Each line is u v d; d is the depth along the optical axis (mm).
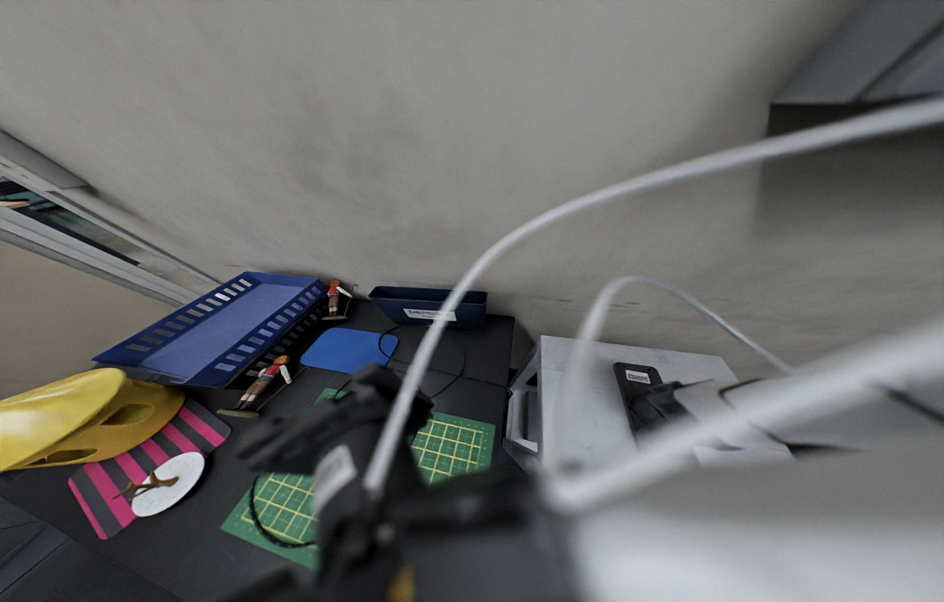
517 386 861
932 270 258
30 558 725
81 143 343
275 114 249
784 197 223
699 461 287
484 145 235
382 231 385
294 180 325
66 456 353
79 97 277
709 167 80
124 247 2765
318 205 360
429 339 116
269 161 305
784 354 477
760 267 300
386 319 574
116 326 1086
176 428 393
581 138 213
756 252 282
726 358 544
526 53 173
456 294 125
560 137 216
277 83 223
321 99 228
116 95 266
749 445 182
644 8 145
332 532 94
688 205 248
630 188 95
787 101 158
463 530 56
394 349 494
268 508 303
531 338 675
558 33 161
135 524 301
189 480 328
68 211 4295
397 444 133
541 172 248
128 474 344
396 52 186
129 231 575
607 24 154
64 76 258
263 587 70
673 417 240
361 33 181
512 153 237
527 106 200
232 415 367
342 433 133
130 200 452
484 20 163
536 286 437
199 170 344
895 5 115
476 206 303
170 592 255
